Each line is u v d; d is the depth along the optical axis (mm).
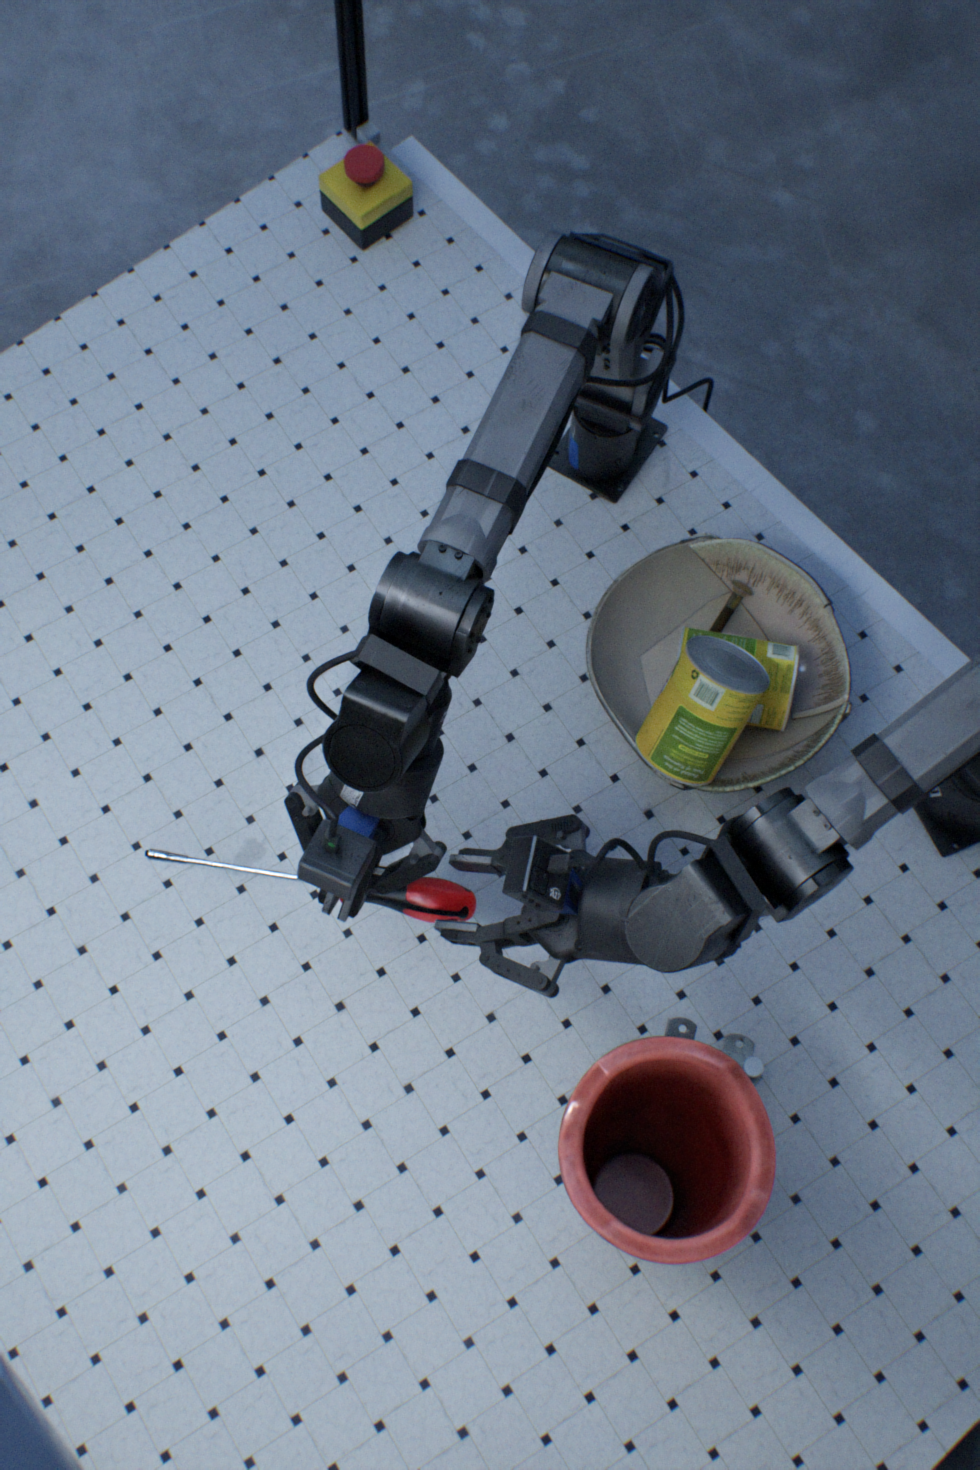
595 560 1607
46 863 1484
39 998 1438
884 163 2702
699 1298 1352
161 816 1503
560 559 1607
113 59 2764
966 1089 1418
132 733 1533
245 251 1740
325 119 2723
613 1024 1436
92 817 1501
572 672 1562
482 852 1307
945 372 2551
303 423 1662
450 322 1710
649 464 1648
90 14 2800
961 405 2529
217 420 1662
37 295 2585
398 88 2749
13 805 1505
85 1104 1405
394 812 1234
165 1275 1354
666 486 1639
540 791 1516
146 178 2673
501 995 1444
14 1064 1417
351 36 1669
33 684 1550
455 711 1545
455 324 1709
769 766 1479
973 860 1496
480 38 2792
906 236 2647
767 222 2655
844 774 1162
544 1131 1400
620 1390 1325
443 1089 1413
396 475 1640
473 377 1685
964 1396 1327
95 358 1687
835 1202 1382
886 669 1567
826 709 1503
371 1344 1336
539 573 1601
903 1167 1393
